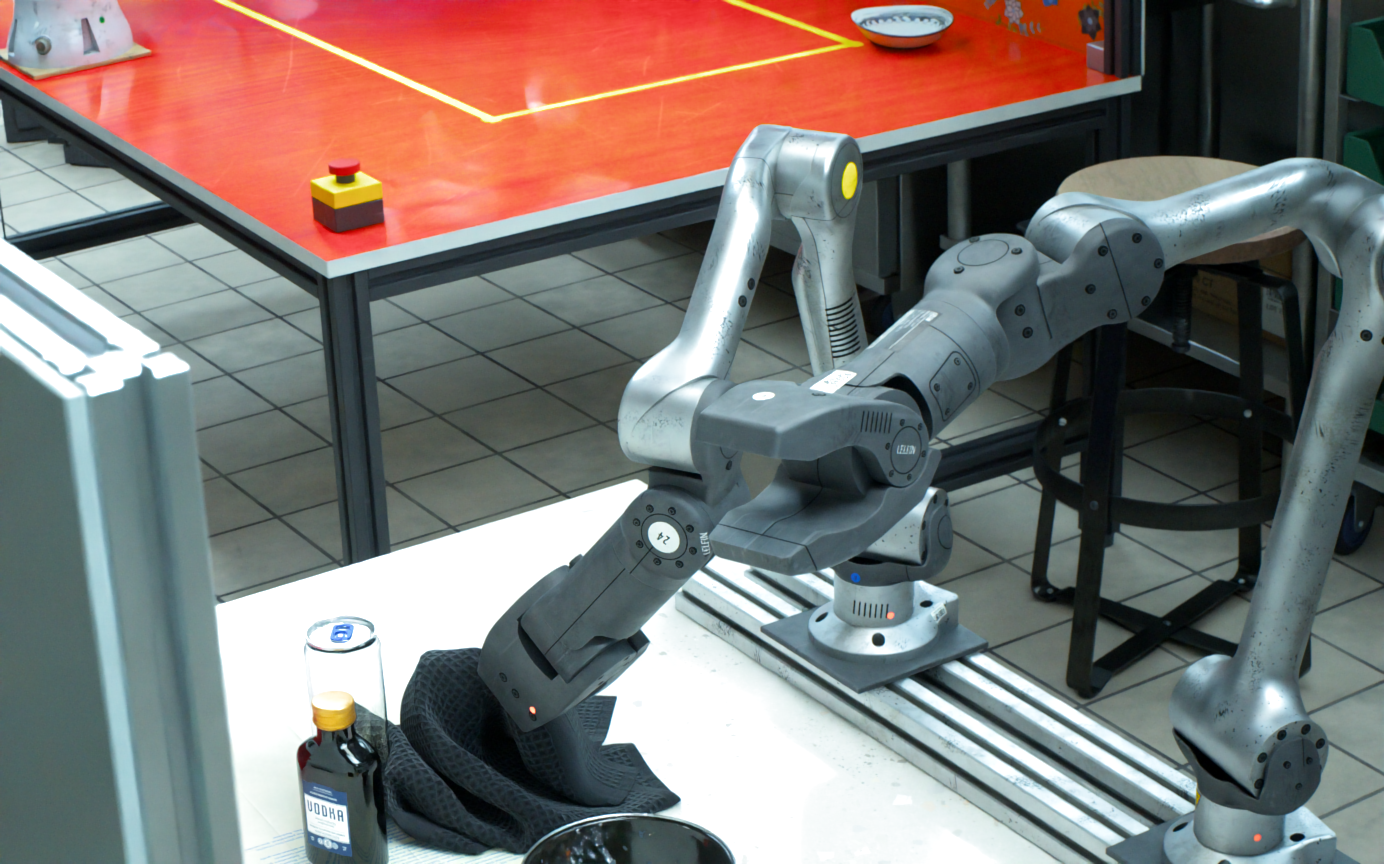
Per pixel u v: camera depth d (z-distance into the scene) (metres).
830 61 3.958
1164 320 4.279
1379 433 3.999
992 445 3.953
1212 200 1.616
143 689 0.757
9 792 0.869
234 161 3.777
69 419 0.717
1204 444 4.408
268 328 5.290
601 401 4.810
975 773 2.032
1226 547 4.070
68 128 4.192
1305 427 1.721
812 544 1.505
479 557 2.515
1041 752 2.071
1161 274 1.599
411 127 3.840
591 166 3.609
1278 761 1.754
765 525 1.534
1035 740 2.082
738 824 2.060
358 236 3.444
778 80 3.892
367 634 2.063
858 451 1.522
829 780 2.102
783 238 5.007
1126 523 3.572
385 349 5.131
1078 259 1.584
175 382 0.726
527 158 3.664
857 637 2.171
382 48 4.231
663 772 2.140
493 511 4.449
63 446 0.725
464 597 2.446
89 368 0.732
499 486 4.533
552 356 5.019
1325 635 3.791
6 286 0.811
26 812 0.857
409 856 2.070
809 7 4.239
